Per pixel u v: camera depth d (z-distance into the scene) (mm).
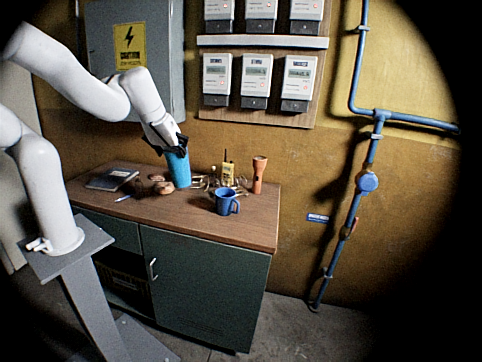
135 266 1359
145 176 1121
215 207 872
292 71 823
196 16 903
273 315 1236
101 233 640
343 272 1176
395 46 729
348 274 1171
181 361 982
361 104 851
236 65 923
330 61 826
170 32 832
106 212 839
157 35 844
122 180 1027
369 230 1040
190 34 940
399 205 950
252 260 712
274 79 902
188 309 927
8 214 1265
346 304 1257
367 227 1037
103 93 435
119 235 865
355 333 1098
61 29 1106
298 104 874
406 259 1034
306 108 870
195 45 953
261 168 923
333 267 1101
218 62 889
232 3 789
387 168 909
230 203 797
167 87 917
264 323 1189
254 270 726
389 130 852
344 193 1011
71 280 589
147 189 992
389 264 1074
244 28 857
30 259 514
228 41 864
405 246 1011
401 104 801
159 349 1019
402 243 1010
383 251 1058
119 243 885
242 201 923
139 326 1126
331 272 1116
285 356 1011
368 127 874
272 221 798
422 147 830
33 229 1462
